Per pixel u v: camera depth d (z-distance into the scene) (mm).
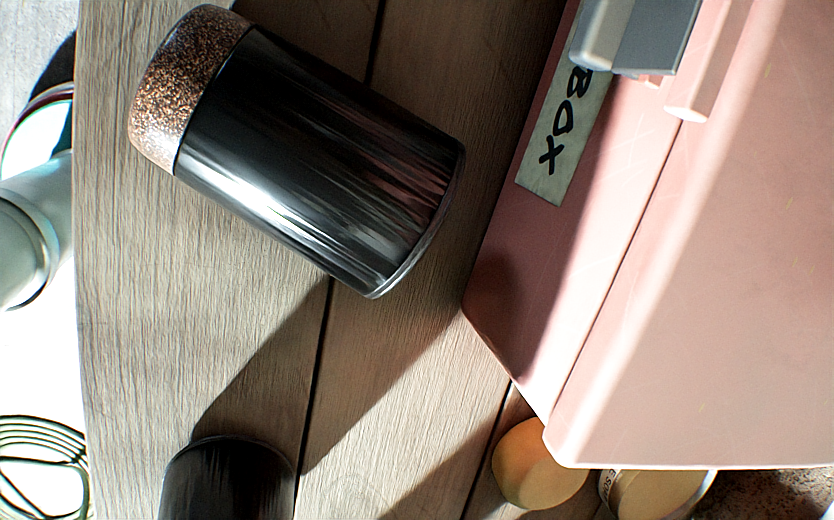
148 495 310
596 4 171
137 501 309
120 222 238
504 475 338
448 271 294
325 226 185
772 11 128
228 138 168
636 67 165
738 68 136
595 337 179
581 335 190
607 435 182
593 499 425
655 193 163
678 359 175
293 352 291
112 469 295
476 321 275
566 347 196
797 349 193
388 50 236
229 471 270
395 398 324
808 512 371
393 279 198
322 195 179
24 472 1236
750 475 432
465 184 274
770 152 147
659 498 407
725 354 181
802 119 145
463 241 288
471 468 369
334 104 177
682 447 198
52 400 1173
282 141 170
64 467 1229
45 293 1065
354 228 185
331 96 177
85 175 225
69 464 1260
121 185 231
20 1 822
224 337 277
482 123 262
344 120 177
